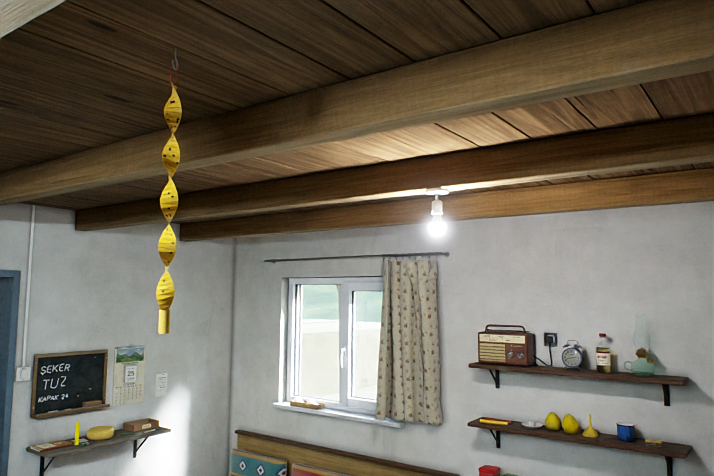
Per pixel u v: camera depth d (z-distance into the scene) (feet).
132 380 13.335
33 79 4.938
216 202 9.804
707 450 9.224
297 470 13.476
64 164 7.546
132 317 13.477
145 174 6.675
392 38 4.090
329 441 13.638
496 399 11.336
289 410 14.449
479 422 10.922
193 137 6.005
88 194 10.553
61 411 11.806
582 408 10.385
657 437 9.651
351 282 13.874
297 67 4.604
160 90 5.150
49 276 11.991
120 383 13.143
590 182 8.827
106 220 11.763
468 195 10.010
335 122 4.889
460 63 4.233
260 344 15.233
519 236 11.342
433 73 4.362
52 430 11.885
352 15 3.763
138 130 6.434
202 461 14.878
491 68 4.084
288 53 4.341
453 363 11.939
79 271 12.511
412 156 7.465
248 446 15.090
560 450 10.547
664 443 9.455
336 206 11.609
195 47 4.252
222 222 13.717
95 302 12.768
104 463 12.751
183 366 14.553
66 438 12.107
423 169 7.464
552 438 9.980
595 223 10.523
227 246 15.913
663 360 9.695
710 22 3.305
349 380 13.731
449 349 12.019
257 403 15.116
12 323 11.333
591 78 3.675
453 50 4.278
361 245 13.574
